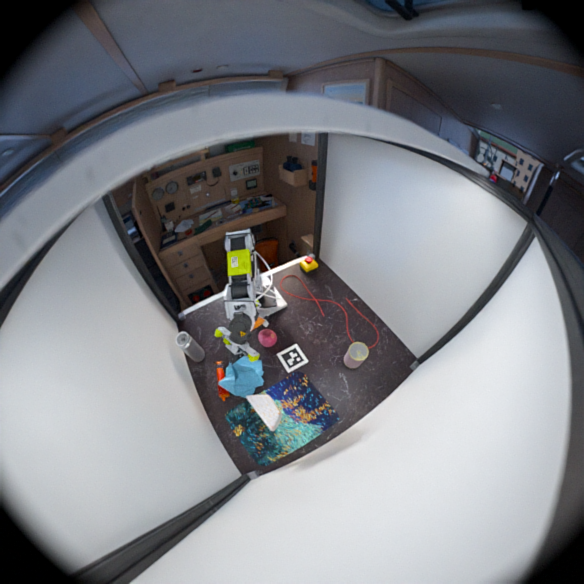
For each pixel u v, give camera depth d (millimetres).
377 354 749
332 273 1045
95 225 263
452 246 426
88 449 61
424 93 446
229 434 528
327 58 367
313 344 785
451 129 716
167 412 331
